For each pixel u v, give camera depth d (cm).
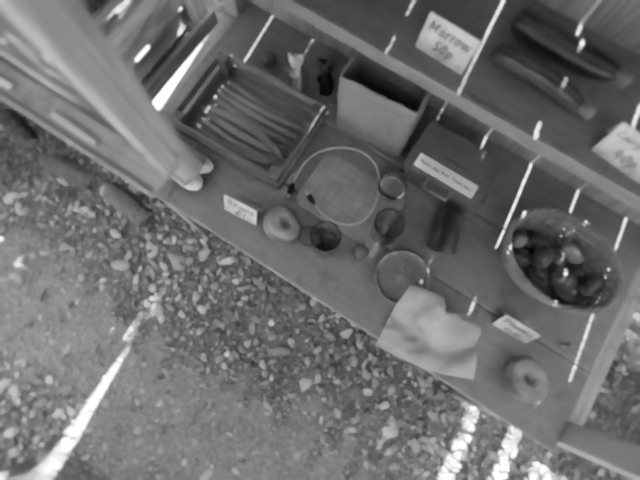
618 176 62.1
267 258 98.5
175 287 179.6
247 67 102.7
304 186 102.5
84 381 170.7
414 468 167.0
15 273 179.3
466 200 94.6
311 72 109.8
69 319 176.0
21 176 190.5
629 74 62.1
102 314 176.9
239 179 102.7
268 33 112.0
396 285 97.4
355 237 100.0
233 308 180.5
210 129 104.6
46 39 29.2
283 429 168.6
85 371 171.6
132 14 102.3
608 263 93.2
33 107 54.6
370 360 176.6
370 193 102.5
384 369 176.5
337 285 97.5
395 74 91.9
